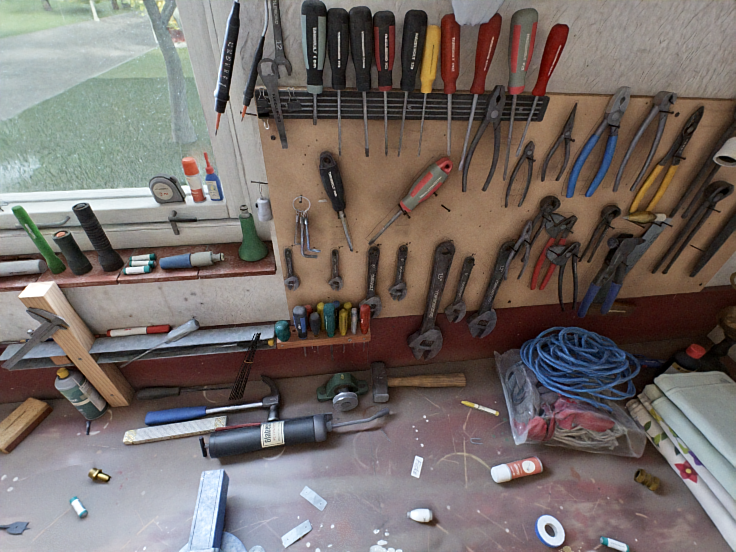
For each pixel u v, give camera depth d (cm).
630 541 70.3
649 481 76.5
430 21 49.8
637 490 77.6
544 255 78.4
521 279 84.1
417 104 53.7
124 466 78.9
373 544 69.2
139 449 81.9
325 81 53.1
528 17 46.4
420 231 71.0
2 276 69.0
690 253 86.0
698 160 68.4
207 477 70.5
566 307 93.6
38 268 68.4
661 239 81.5
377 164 60.6
